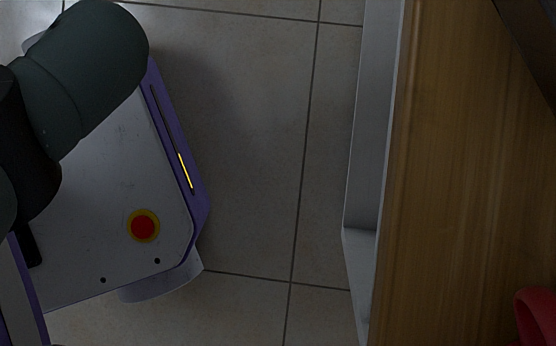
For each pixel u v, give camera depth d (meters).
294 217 1.273
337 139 1.268
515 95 0.374
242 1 1.296
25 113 0.093
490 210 0.374
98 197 1.063
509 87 0.375
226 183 1.290
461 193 0.376
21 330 0.389
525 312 0.353
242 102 1.291
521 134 0.373
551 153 0.371
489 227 0.374
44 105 0.094
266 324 1.274
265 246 1.278
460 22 0.379
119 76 0.103
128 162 1.059
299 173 1.275
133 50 0.105
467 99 0.377
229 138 1.292
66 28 0.102
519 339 0.368
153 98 1.108
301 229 1.271
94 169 1.065
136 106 1.060
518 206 0.372
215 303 1.287
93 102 0.099
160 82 1.198
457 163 0.377
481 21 0.378
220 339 1.284
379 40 1.146
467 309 0.374
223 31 1.299
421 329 0.377
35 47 0.099
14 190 0.091
